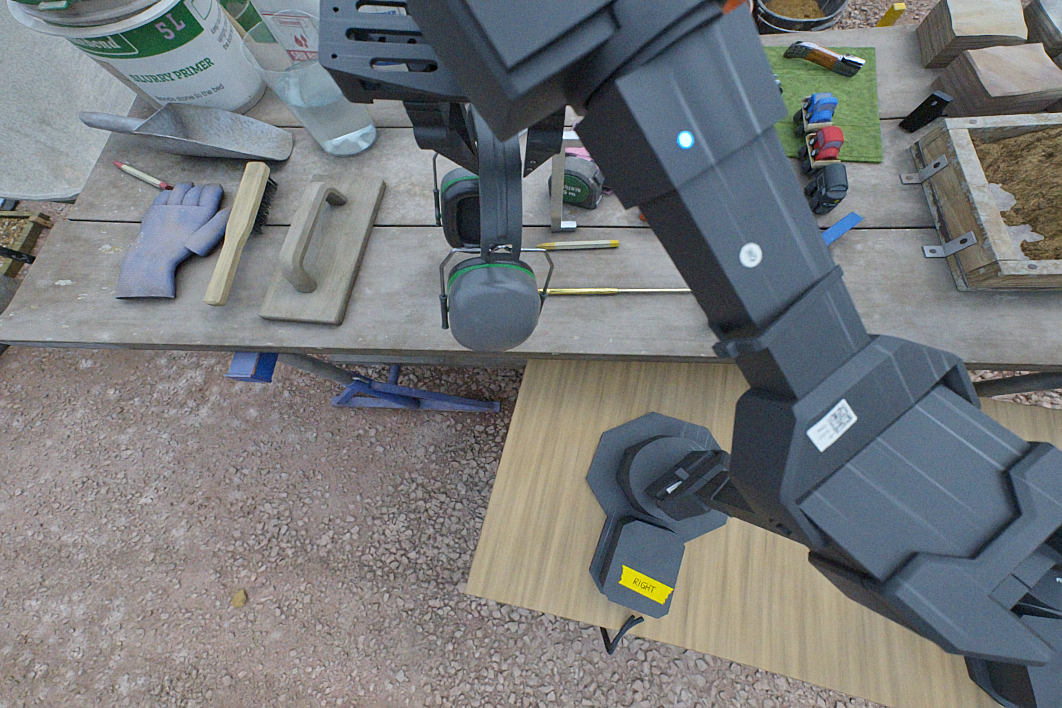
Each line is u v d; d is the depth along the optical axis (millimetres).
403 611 1082
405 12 515
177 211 563
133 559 1156
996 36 578
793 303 128
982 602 135
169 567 1140
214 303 493
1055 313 484
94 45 527
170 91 589
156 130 586
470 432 1239
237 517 1179
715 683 1001
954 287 500
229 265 510
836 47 642
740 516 313
